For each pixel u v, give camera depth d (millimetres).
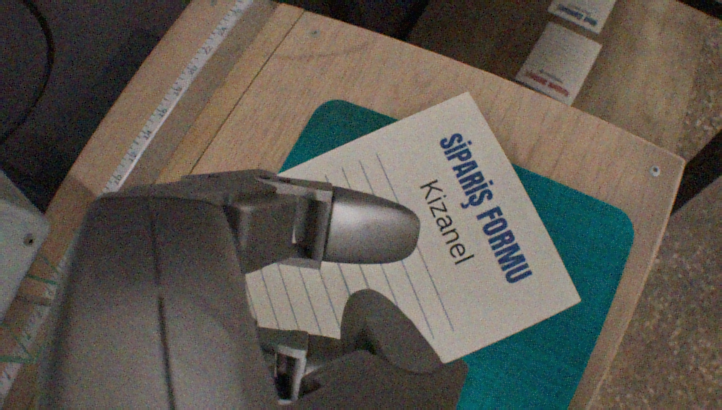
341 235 143
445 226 263
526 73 1024
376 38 342
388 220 146
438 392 95
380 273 262
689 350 935
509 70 1040
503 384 240
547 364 237
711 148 545
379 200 150
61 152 417
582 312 242
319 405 85
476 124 280
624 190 261
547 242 246
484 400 239
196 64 335
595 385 229
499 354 246
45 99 460
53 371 54
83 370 54
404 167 281
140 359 57
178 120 338
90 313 60
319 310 262
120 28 508
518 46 1057
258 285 276
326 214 143
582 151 276
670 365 937
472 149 275
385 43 338
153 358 58
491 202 261
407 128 289
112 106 385
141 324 61
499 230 255
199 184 123
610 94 962
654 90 939
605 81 975
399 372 101
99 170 362
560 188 270
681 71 937
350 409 86
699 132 1106
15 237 180
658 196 255
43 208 363
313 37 356
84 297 62
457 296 248
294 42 358
